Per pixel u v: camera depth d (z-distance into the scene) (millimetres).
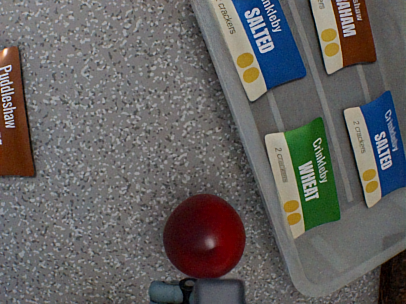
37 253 365
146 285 396
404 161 428
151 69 359
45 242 365
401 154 424
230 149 389
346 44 380
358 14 378
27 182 352
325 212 411
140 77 358
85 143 358
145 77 359
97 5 337
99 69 348
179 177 383
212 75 372
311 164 394
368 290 465
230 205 364
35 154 349
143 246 388
